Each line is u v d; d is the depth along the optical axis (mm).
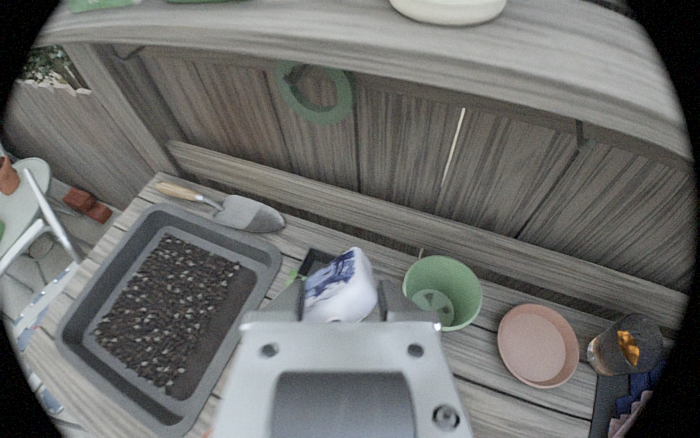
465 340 477
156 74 575
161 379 508
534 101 143
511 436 396
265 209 644
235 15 188
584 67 133
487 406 422
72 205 1758
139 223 650
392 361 103
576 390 417
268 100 512
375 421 72
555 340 459
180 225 673
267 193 646
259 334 114
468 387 439
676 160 245
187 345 539
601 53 140
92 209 1763
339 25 167
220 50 198
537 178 417
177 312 584
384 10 174
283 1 194
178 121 684
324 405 74
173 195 650
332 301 161
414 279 479
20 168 1201
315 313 163
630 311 457
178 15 201
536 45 145
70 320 537
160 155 676
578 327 469
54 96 857
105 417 439
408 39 153
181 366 526
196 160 658
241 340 503
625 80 127
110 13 230
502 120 372
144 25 204
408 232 546
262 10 188
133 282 626
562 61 136
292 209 802
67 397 455
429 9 152
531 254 454
